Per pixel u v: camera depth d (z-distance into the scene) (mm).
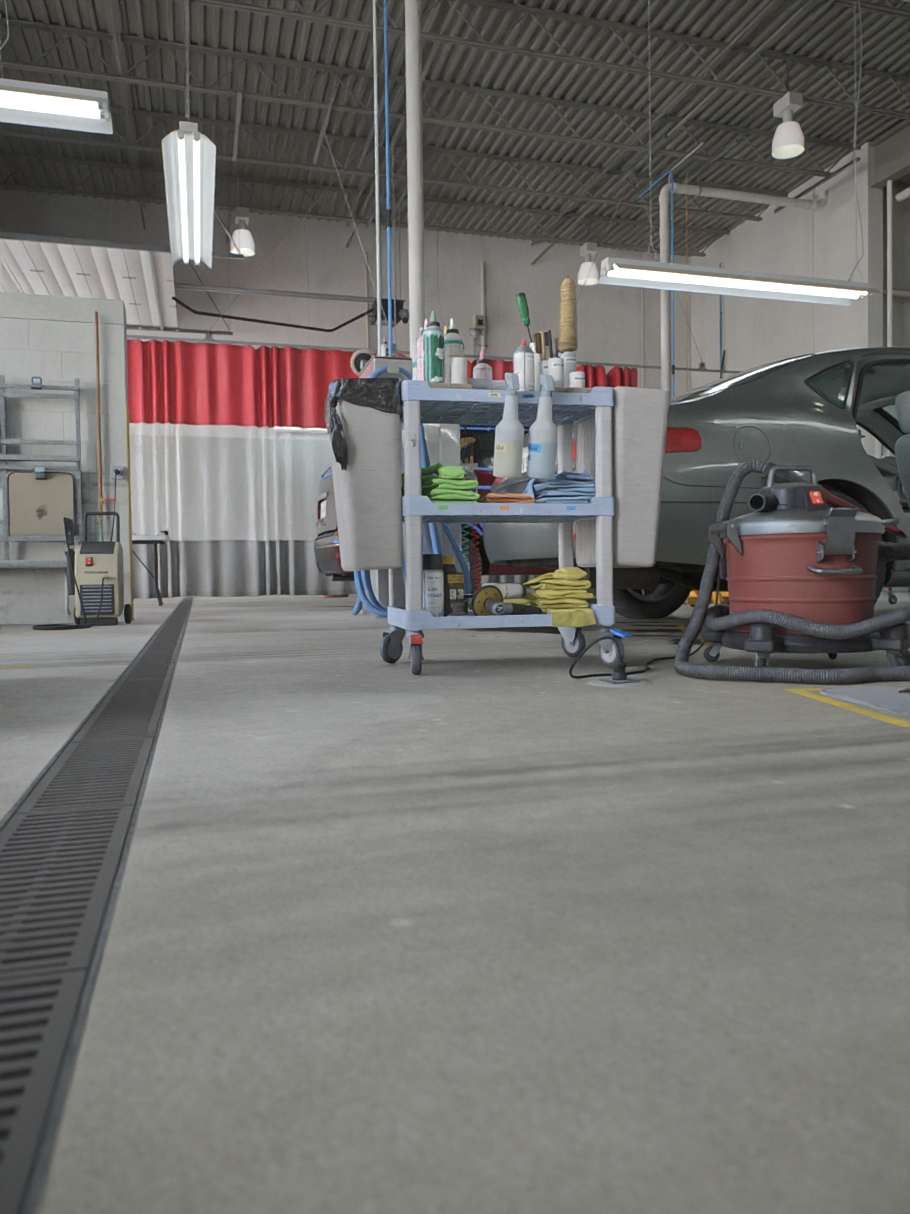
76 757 1452
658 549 3690
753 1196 410
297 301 13920
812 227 12697
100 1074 519
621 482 2726
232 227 13613
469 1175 428
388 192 6341
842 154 11997
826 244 12422
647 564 2764
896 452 4811
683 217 14153
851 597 2439
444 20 8973
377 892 813
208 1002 606
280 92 9632
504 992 615
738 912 753
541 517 2844
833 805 1091
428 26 9059
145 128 11114
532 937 708
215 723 1764
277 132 11111
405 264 14389
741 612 2484
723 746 1467
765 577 2488
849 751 1412
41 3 8596
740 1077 508
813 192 12657
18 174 12321
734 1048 539
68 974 653
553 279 15118
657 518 2763
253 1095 496
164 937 717
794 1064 520
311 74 9902
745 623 2476
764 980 628
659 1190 415
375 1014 587
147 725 1757
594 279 14093
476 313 14749
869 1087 496
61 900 806
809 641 2423
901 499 5659
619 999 603
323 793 1186
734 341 14602
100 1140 458
